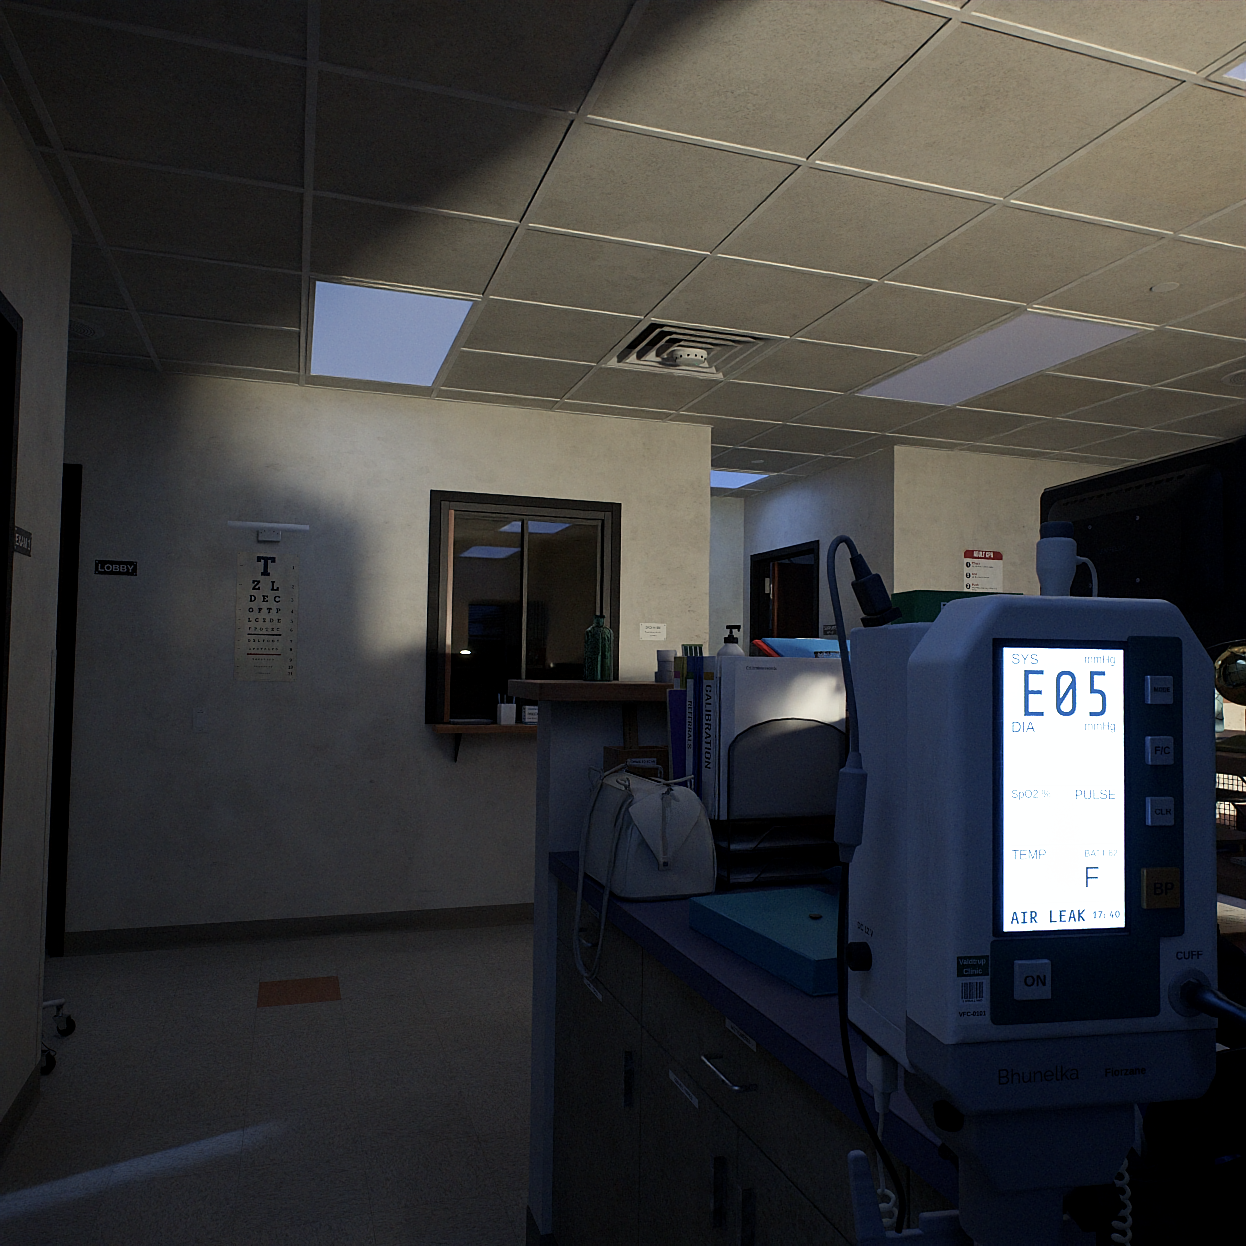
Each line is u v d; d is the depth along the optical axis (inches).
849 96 87.77
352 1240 86.51
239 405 179.28
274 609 179.89
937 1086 17.69
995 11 76.15
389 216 112.86
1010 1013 17.14
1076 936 17.49
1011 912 17.16
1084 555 59.75
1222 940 36.70
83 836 168.87
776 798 70.76
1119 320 141.91
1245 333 147.11
